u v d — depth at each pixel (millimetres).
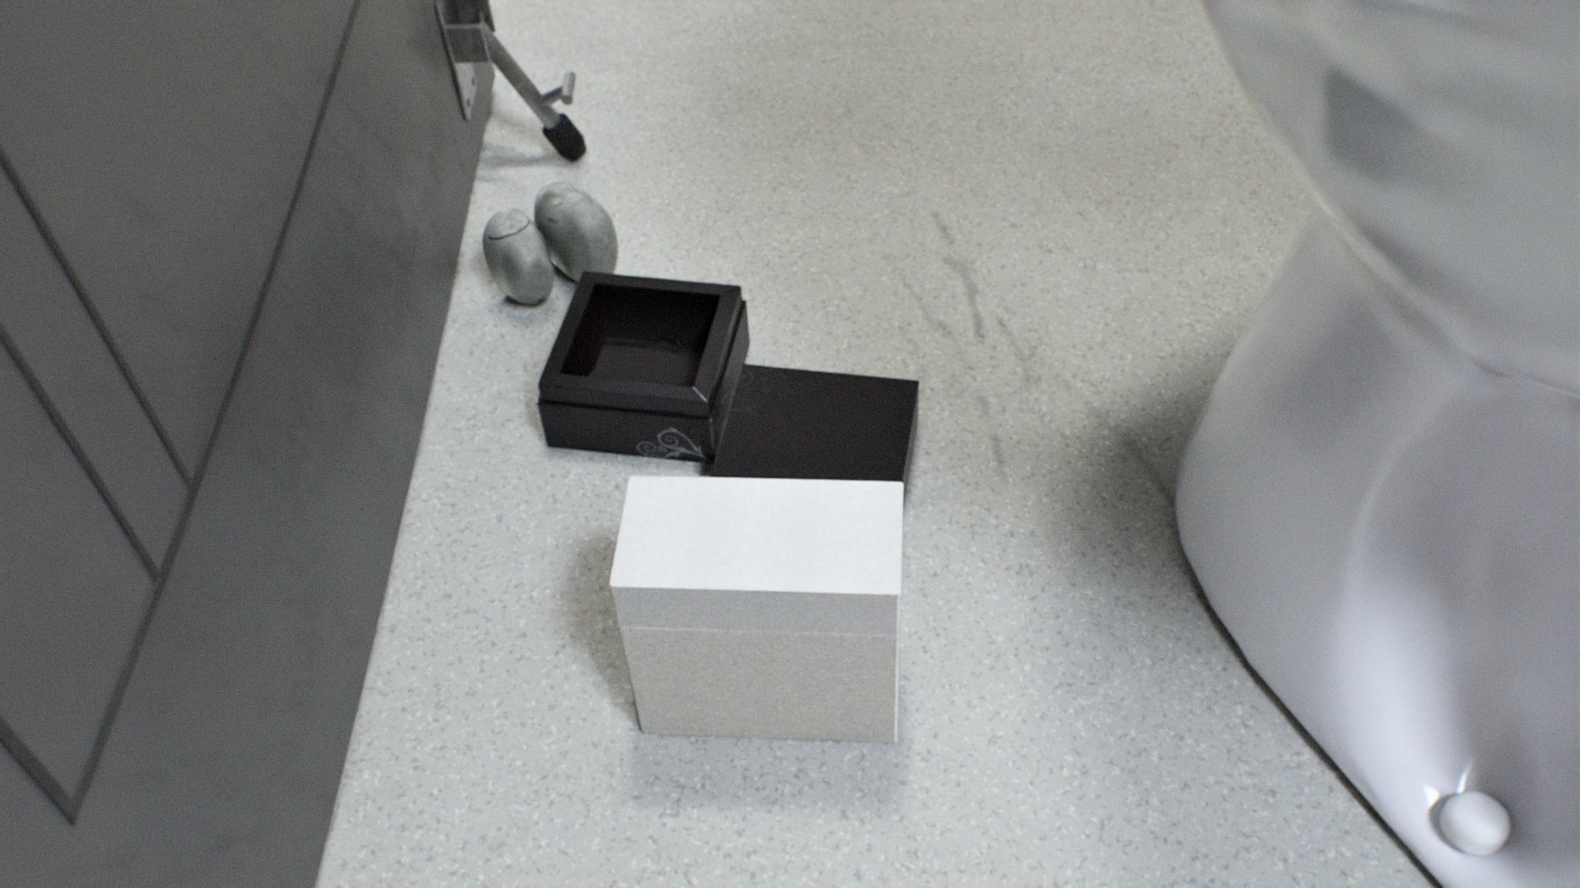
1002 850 797
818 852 800
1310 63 563
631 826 815
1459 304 583
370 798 834
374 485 901
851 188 1180
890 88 1267
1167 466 973
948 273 1108
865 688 799
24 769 521
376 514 903
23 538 523
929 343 1059
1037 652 880
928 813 813
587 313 1014
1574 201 487
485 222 1168
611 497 974
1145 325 1062
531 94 1166
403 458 963
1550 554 742
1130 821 806
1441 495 746
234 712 691
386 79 962
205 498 665
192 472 653
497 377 1053
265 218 747
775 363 1052
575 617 910
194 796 649
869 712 817
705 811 819
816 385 974
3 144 522
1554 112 457
